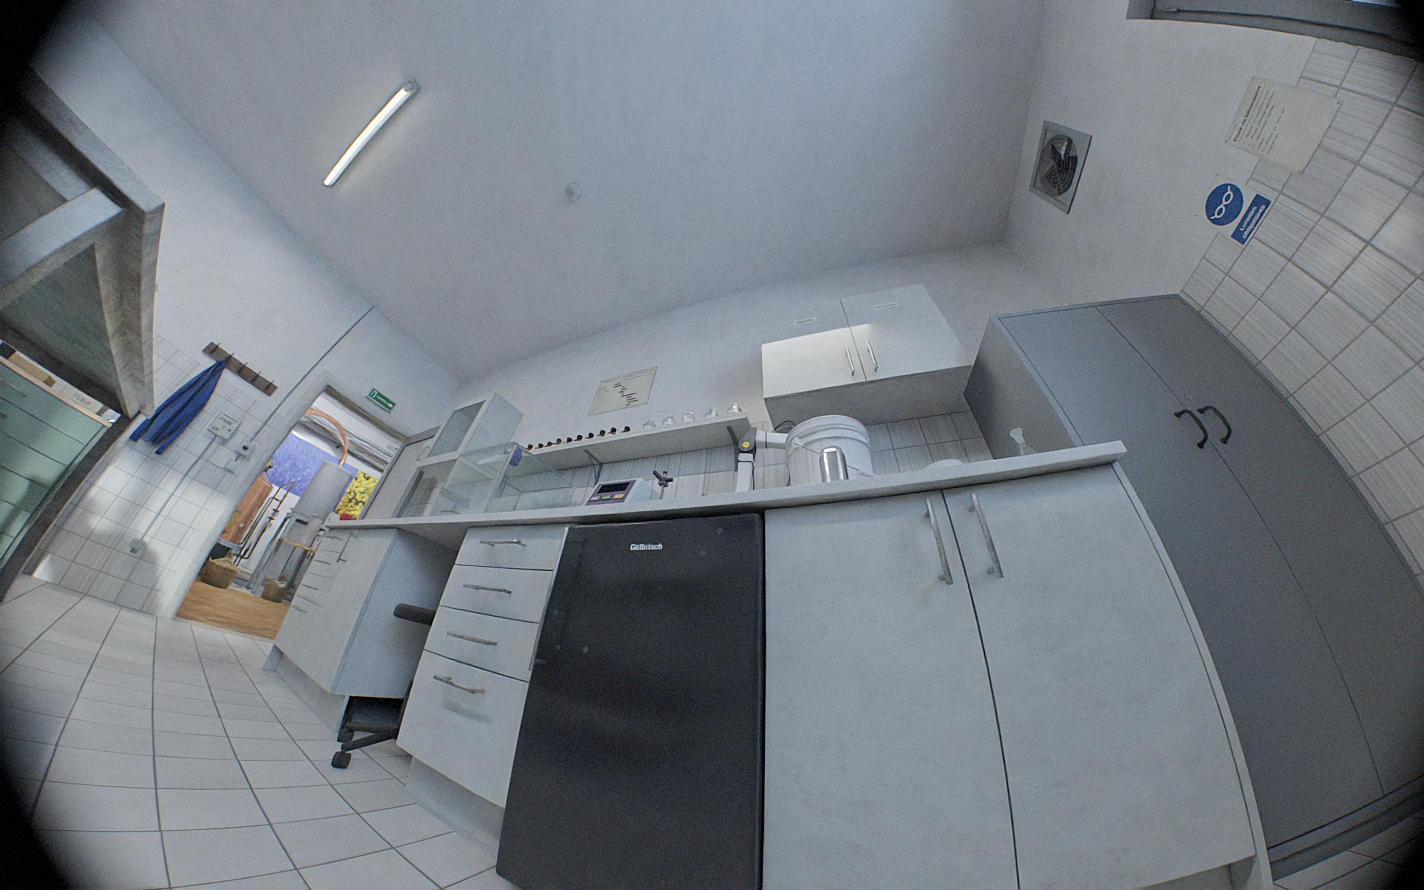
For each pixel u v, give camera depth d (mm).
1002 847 302
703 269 2355
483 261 2242
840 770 437
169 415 1045
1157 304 838
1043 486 576
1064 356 867
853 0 1050
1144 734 306
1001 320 1026
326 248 1957
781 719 508
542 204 1925
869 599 579
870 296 1537
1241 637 364
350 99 1199
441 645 795
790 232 2096
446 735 632
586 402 2287
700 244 2194
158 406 1029
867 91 1381
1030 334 954
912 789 390
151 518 953
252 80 917
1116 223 1042
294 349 1866
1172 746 278
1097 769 310
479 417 2119
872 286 2059
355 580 1111
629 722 536
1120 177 941
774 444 1307
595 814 450
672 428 1570
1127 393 731
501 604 818
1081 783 309
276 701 791
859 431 1043
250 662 1012
